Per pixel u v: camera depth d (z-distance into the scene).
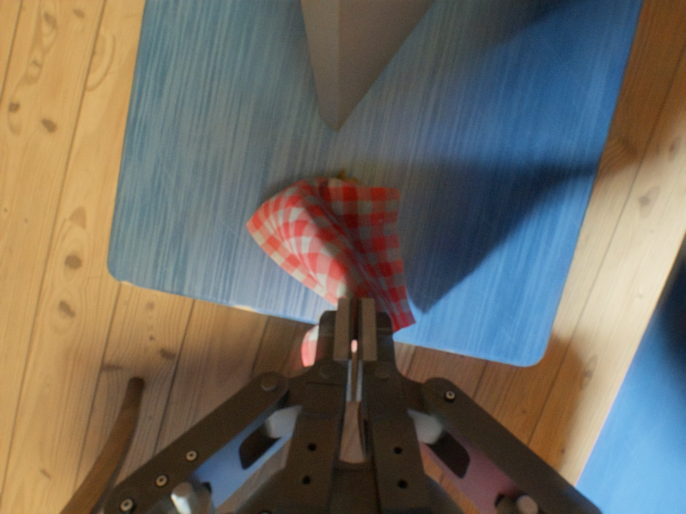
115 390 0.786
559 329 0.779
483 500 0.119
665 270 0.765
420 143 0.290
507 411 0.802
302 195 0.246
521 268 0.304
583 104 0.287
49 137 0.717
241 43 0.279
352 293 0.177
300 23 0.277
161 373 0.782
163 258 0.300
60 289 0.757
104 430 0.798
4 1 0.683
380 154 0.291
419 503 0.096
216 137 0.288
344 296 0.176
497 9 0.278
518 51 0.282
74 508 0.460
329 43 0.134
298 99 0.285
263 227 0.291
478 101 0.286
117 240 0.297
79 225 0.740
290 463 0.104
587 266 0.762
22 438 0.799
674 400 0.170
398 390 0.130
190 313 0.766
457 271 0.304
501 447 0.114
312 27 0.131
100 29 0.692
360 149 0.290
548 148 0.291
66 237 0.743
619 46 0.282
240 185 0.293
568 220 0.299
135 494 0.100
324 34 0.130
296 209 0.235
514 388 0.796
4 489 0.815
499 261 0.303
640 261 0.762
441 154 0.291
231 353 0.778
